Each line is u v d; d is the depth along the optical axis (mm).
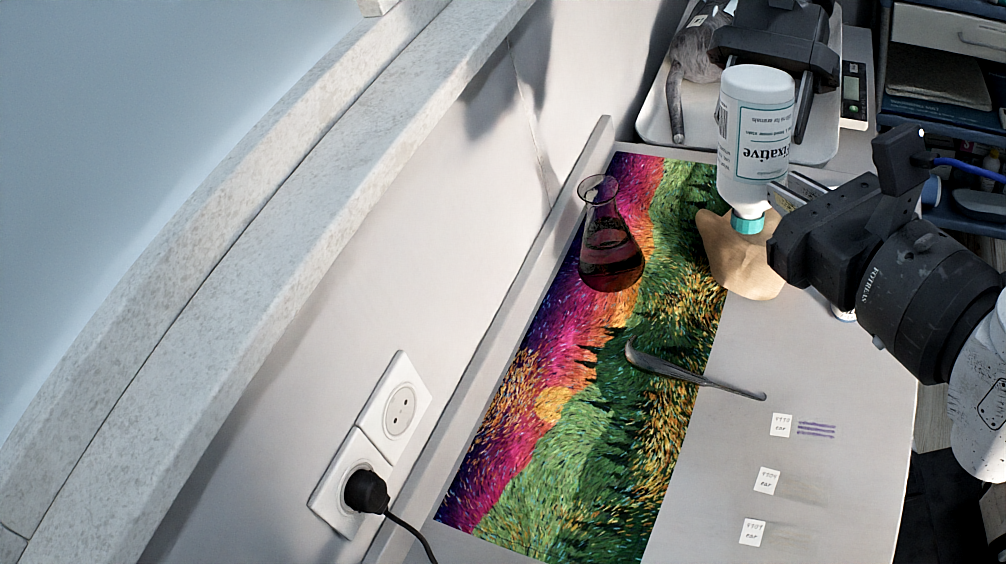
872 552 518
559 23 802
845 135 1041
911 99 1488
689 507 610
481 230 713
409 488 647
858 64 1119
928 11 1192
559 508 645
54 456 356
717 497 608
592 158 929
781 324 721
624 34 1033
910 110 1462
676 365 704
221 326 423
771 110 474
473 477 693
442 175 626
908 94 1484
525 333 808
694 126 1070
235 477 442
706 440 654
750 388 679
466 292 706
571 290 834
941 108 1439
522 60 730
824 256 406
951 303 315
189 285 450
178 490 365
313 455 520
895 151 333
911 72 1507
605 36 955
